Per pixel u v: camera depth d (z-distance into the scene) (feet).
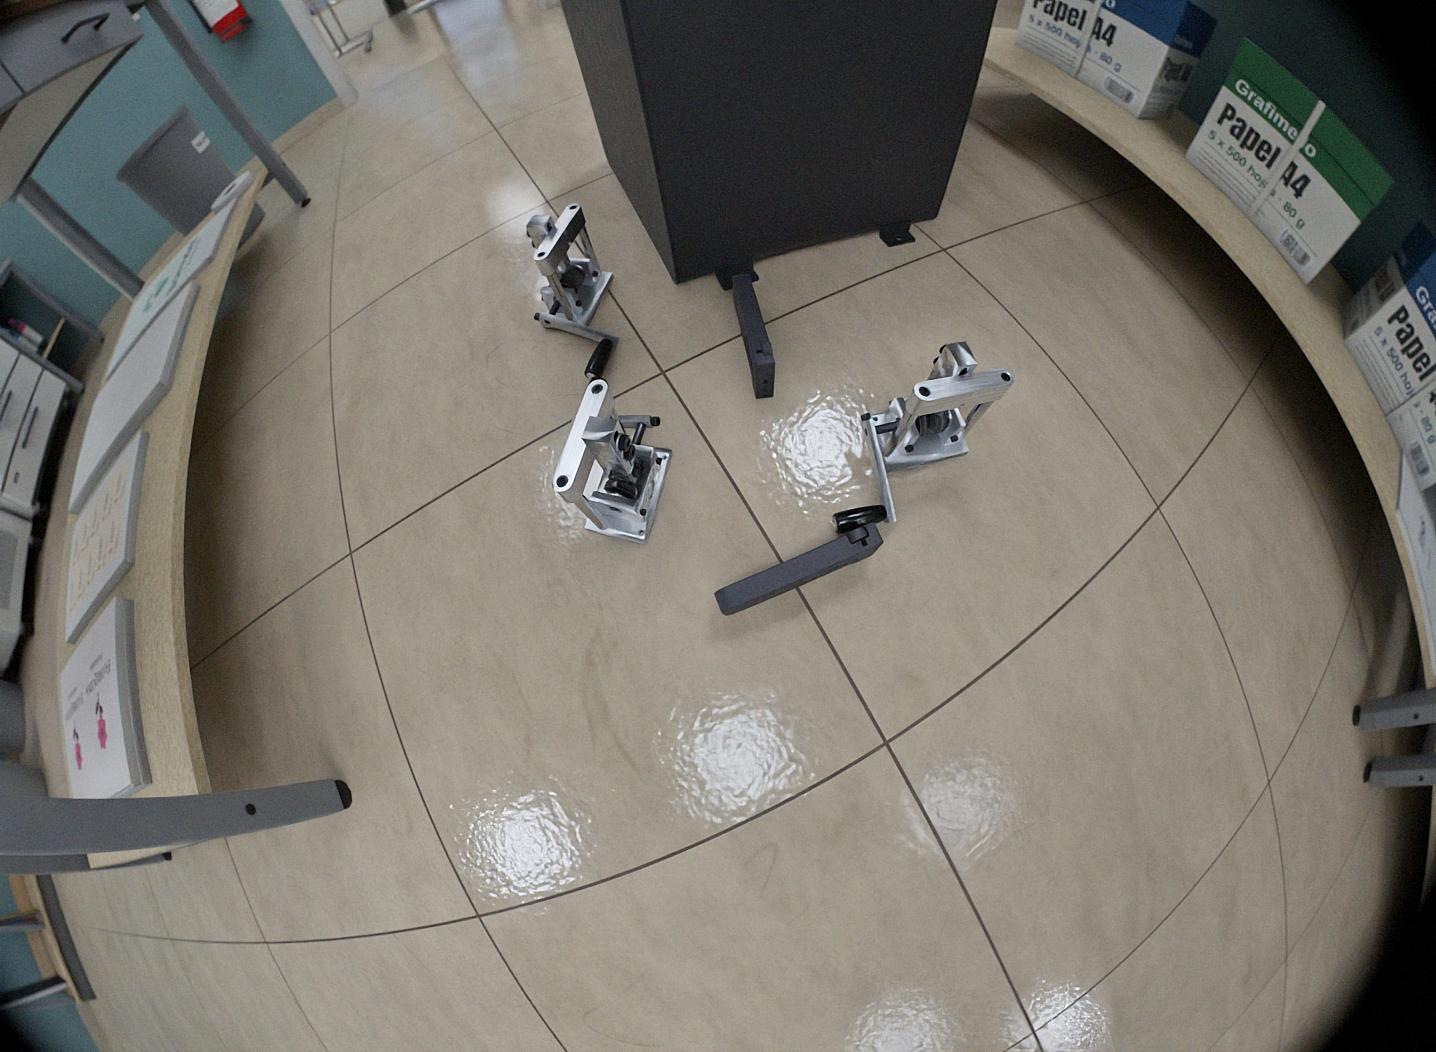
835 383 1.620
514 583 1.528
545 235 1.518
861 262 1.806
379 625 1.542
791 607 1.387
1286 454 1.176
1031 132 2.139
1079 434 1.422
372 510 1.715
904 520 1.424
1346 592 0.843
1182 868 0.785
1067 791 1.038
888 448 1.411
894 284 1.746
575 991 1.026
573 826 1.239
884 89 1.146
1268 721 0.856
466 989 1.036
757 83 1.081
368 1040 0.912
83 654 0.944
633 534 1.490
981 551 1.351
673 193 1.407
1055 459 1.408
